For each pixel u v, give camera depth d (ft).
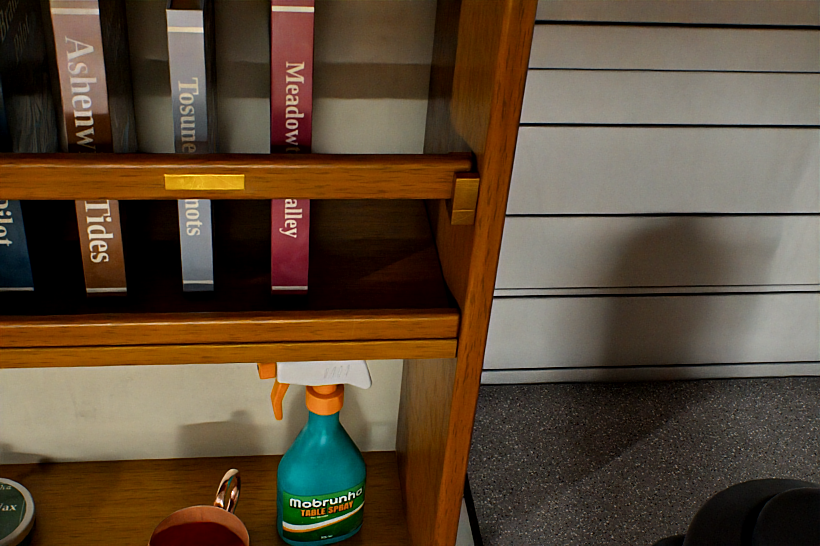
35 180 2.210
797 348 3.757
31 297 2.527
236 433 3.623
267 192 2.294
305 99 2.296
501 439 3.471
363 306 2.634
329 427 3.159
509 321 3.526
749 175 3.293
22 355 2.433
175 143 2.359
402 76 2.912
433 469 2.954
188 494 3.537
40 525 3.393
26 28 2.464
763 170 3.288
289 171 2.270
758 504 2.128
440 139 2.776
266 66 2.847
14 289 2.508
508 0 2.054
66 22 2.138
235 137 2.961
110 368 3.392
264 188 2.287
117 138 2.403
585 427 3.544
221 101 2.892
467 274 2.452
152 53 2.788
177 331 2.445
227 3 2.733
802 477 3.437
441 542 2.974
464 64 2.454
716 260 3.477
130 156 2.226
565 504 3.273
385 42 2.847
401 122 2.995
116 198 2.260
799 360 3.793
